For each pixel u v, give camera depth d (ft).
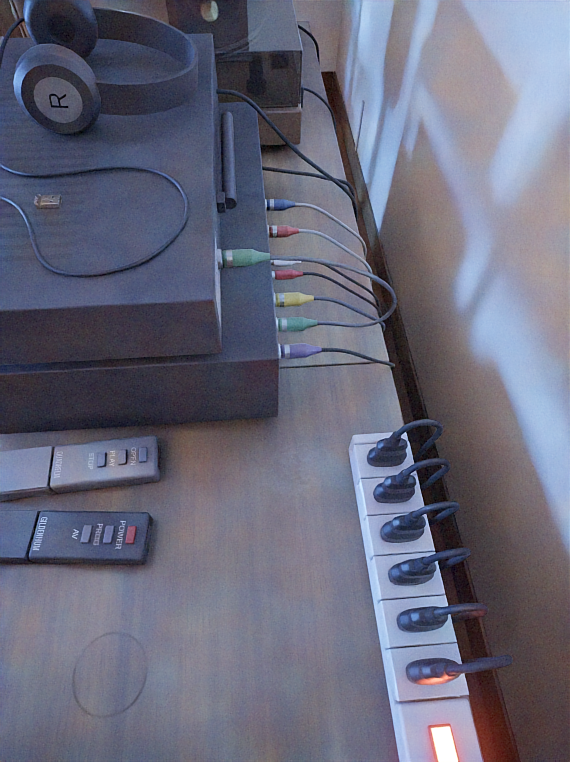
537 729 2.567
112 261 1.238
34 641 1.377
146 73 1.736
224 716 1.289
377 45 4.745
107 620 1.407
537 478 2.429
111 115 1.591
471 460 3.178
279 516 1.574
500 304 2.690
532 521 2.497
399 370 4.501
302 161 2.585
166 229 1.303
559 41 2.069
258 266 1.607
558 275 2.169
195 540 1.531
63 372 1.384
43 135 1.527
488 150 2.722
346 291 2.096
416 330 4.100
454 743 1.164
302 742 1.261
